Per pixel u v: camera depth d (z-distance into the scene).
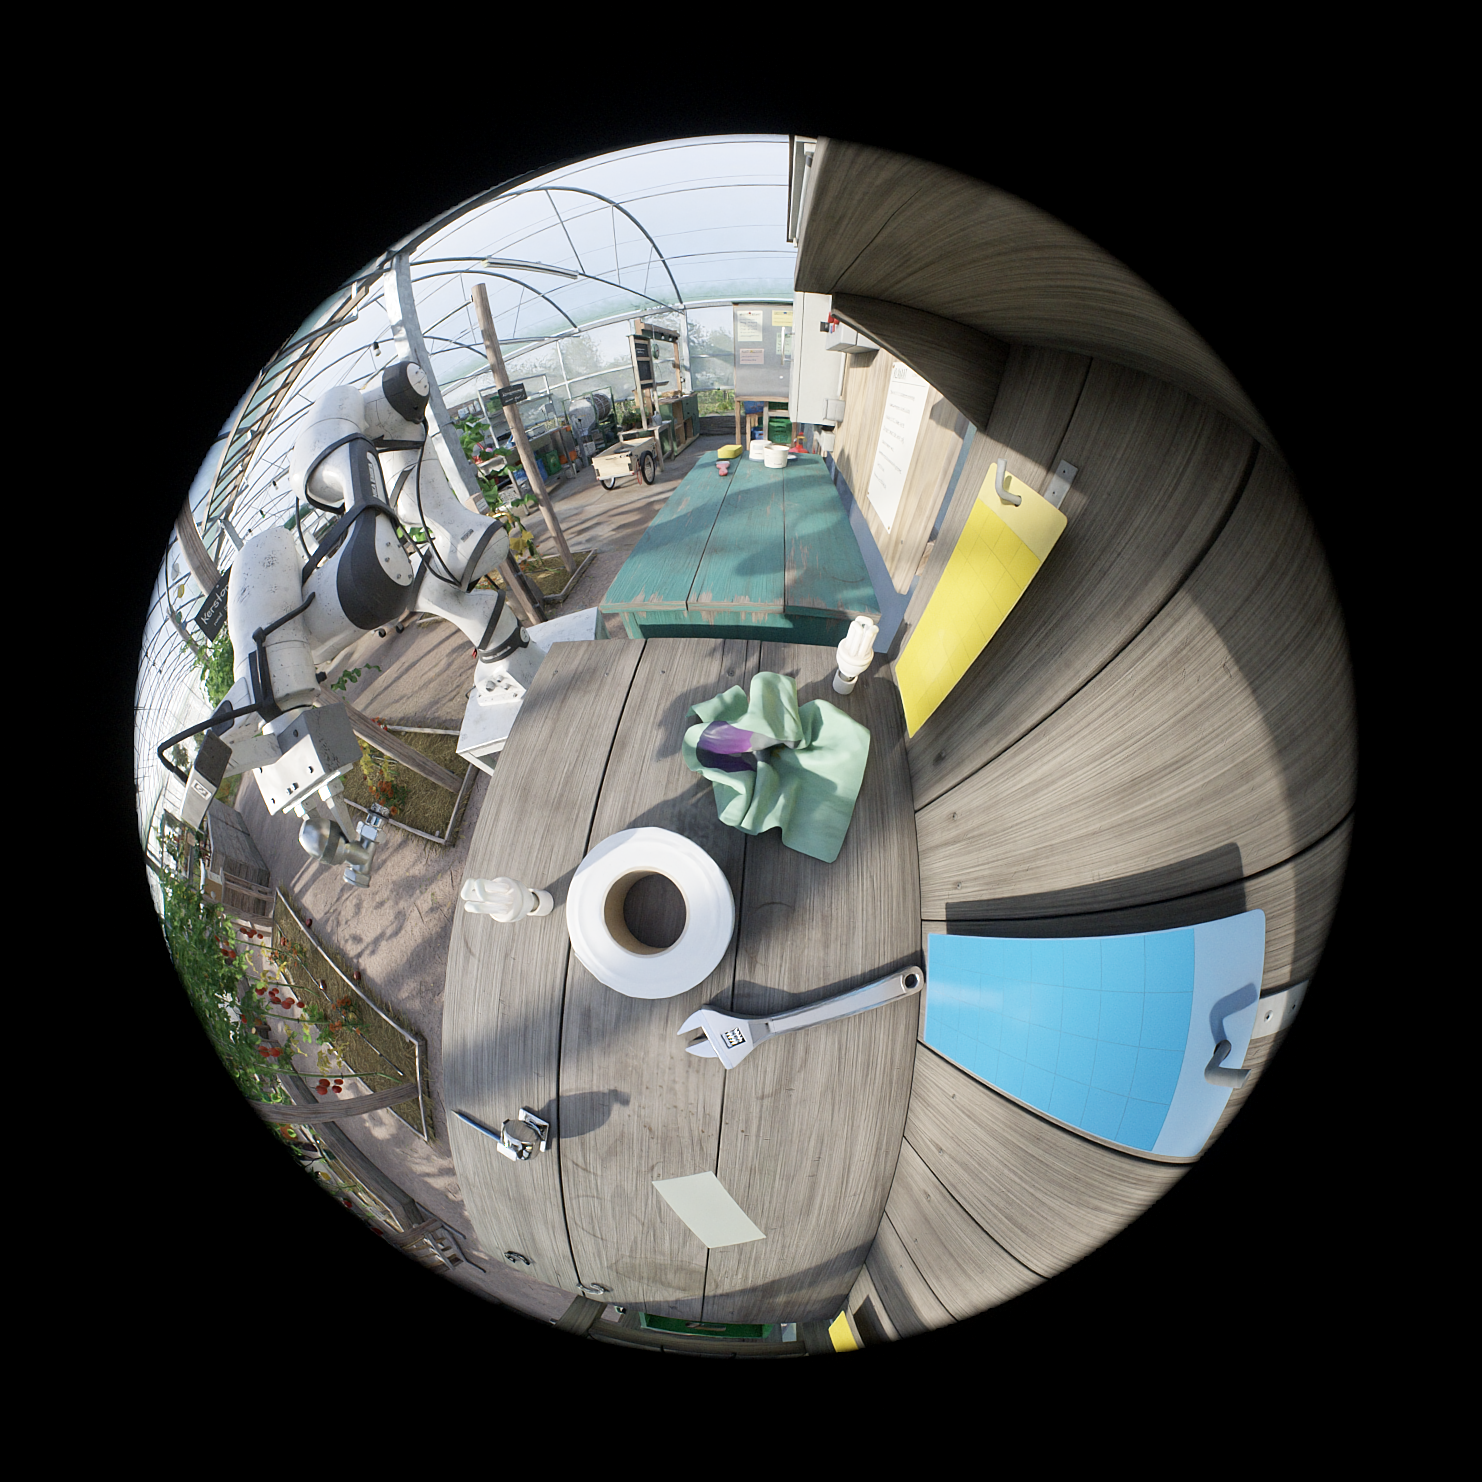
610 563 2.120
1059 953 0.096
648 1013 0.247
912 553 0.389
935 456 0.275
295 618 0.098
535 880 0.306
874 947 0.276
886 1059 0.217
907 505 0.381
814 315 0.441
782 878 0.314
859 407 0.522
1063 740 0.141
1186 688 0.059
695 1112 0.194
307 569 0.106
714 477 0.860
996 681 0.210
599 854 0.272
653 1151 0.166
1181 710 0.063
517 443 1.094
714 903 0.254
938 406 0.233
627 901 0.301
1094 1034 0.056
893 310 0.090
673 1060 0.223
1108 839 0.101
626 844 0.277
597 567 2.106
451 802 1.179
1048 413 0.089
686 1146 0.172
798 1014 0.238
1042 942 0.110
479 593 0.477
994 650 0.211
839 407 0.648
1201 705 0.052
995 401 0.131
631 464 2.571
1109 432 0.055
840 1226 0.099
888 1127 0.175
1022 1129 0.068
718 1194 0.136
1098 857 0.105
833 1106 0.195
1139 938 0.056
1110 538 0.086
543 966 0.262
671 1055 0.226
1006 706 0.198
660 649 0.463
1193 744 0.056
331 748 0.127
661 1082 0.210
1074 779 0.131
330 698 0.533
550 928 0.282
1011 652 0.190
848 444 0.663
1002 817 0.194
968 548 0.195
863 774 0.367
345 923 0.837
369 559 0.142
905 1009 0.242
